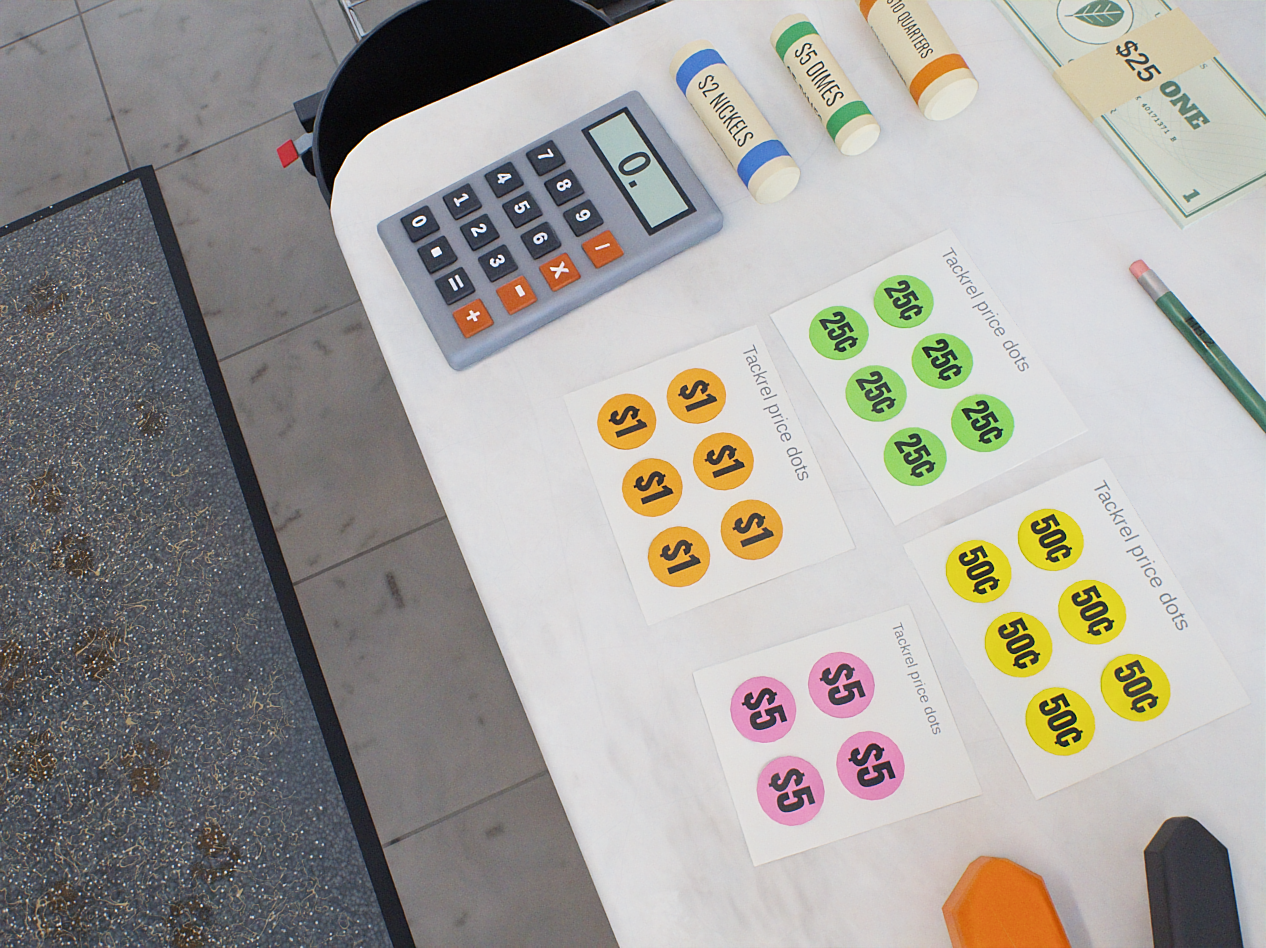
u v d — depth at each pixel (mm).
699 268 477
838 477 441
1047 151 479
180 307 1352
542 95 514
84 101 1479
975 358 450
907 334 457
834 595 427
